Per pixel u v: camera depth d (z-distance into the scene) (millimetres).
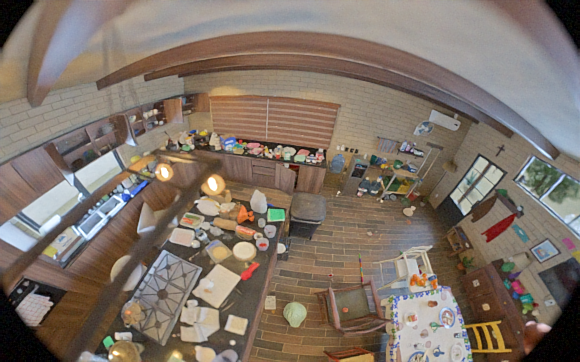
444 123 2151
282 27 608
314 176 3055
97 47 282
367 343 844
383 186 3375
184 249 1218
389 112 2535
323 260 2090
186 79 2688
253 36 695
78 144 944
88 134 966
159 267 956
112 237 1196
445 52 378
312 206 2112
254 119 3102
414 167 2934
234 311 789
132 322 370
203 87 2799
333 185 3814
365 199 3416
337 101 2645
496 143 1421
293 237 2468
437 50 400
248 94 2821
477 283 915
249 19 484
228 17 436
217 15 398
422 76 649
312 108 2774
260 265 1231
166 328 477
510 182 1091
